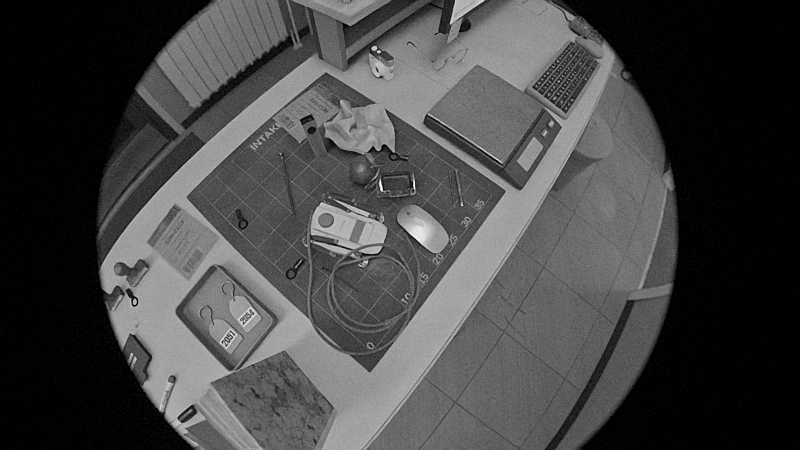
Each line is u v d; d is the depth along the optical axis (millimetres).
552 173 558
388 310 463
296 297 465
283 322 456
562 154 574
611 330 1325
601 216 1531
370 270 483
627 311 1315
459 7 480
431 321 462
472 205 525
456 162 554
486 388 1240
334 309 461
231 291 465
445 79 629
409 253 494
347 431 406
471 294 478
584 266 1433
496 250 503
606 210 1544
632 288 1398
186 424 391
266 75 1797
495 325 1332
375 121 565
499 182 547
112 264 473
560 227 1501
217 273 473
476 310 1353
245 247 489
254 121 580
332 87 607
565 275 1416
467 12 524
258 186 527
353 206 519
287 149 554
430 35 679
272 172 537
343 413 414
